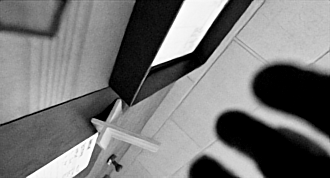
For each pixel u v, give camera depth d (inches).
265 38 18.91
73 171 18.61
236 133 2.05
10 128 7.27
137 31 8.08
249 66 20.67
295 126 20.21
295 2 16.69
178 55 16.72
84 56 7.66
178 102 27.86
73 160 16.08
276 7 17.56
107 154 26.13
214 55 22.40
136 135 12.57
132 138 13.13
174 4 6.64
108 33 7.77
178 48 15.28
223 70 22.43
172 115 29.41
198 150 28.96
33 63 6.02
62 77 7.55
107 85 11.07
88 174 25.64
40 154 10.71
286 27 17.67
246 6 16.25
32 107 7.47
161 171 35.93
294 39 17.65
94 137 15.94
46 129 9.29
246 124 2.04
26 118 7.56
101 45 7.98
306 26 16.85
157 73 14.50
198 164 2.23
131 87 9.73
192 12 12.13
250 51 20.09
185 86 26.20
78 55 7.35
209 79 23.83
